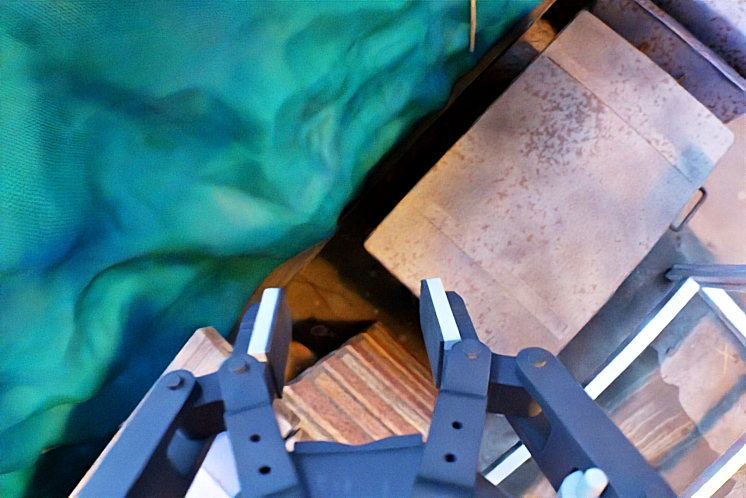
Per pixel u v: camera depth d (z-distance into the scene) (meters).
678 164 0.638
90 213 0.392
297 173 0.624
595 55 0.668
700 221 0.961
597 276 0.656
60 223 0.344
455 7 0.660
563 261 0.666
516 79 0.690
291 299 1.122
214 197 0.605
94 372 0.512
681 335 0.959
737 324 0.811
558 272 0.667
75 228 0.366
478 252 0.687
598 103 0.665
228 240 0.627
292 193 0.643
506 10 0.821
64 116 0.331
